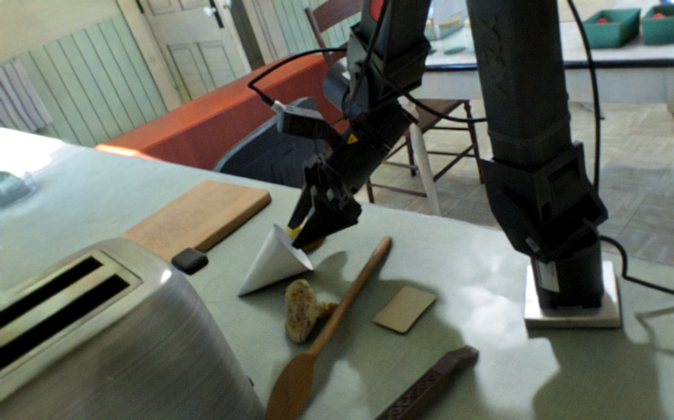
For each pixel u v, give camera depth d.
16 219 1.212
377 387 0.520
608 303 0.507
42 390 0.354
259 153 1.570
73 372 0.364
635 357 0.466
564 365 0.480
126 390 0.386
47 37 3.186
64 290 0.438
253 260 0.777
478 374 0.498
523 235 0.485
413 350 0.546
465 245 0.664
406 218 0.753
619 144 2.538
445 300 0.593
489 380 0.489
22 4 3.077
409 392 0.482
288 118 0.625
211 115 2.480
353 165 0.652
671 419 0.412
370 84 0.592
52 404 0.358
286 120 0.626
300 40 4.420
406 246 0.698
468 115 2.432
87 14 3.314
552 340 0.506
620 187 2.260
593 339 0.494
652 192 2.172
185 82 3.662
